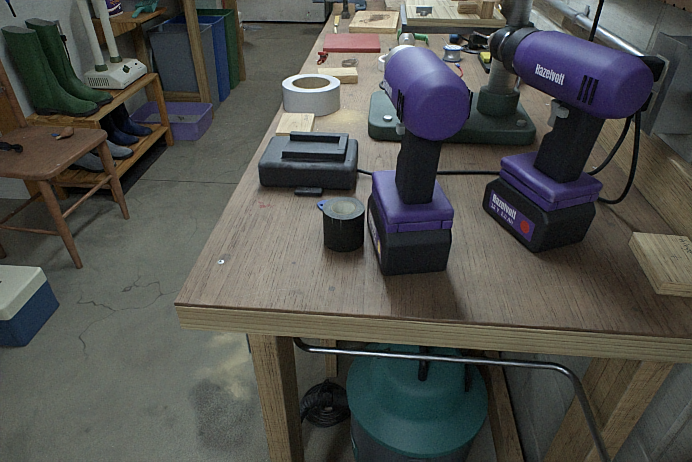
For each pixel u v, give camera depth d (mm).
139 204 2322
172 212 2262
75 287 1824
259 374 642
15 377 1480
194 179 2530
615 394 620
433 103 379
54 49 2096
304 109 897
